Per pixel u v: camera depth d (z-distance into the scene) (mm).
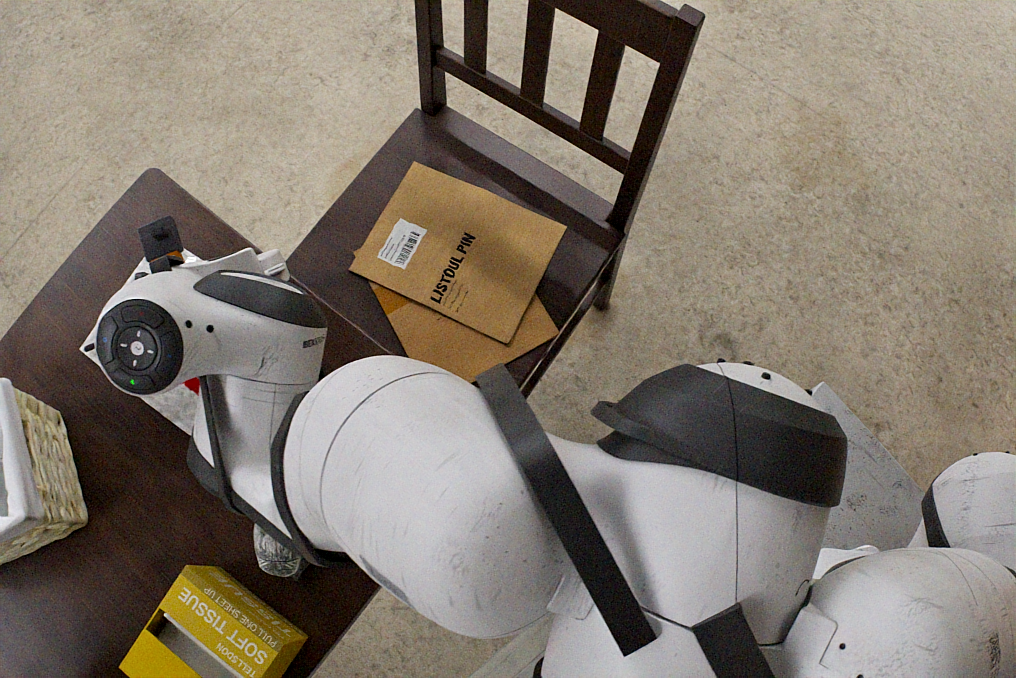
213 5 1918
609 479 309
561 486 292
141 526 738
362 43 1851
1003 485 452
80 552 729
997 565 366
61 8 1955
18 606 708
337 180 1718
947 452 1474
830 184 1691
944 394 1517
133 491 751
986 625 287
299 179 1722
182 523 739
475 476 296
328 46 1851
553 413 1529
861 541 801
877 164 1708
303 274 1154
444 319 1118
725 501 288
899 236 1644
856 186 1688
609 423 313
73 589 716
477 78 1109
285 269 714
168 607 631
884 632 273
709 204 1677
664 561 291
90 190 1735
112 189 1733
